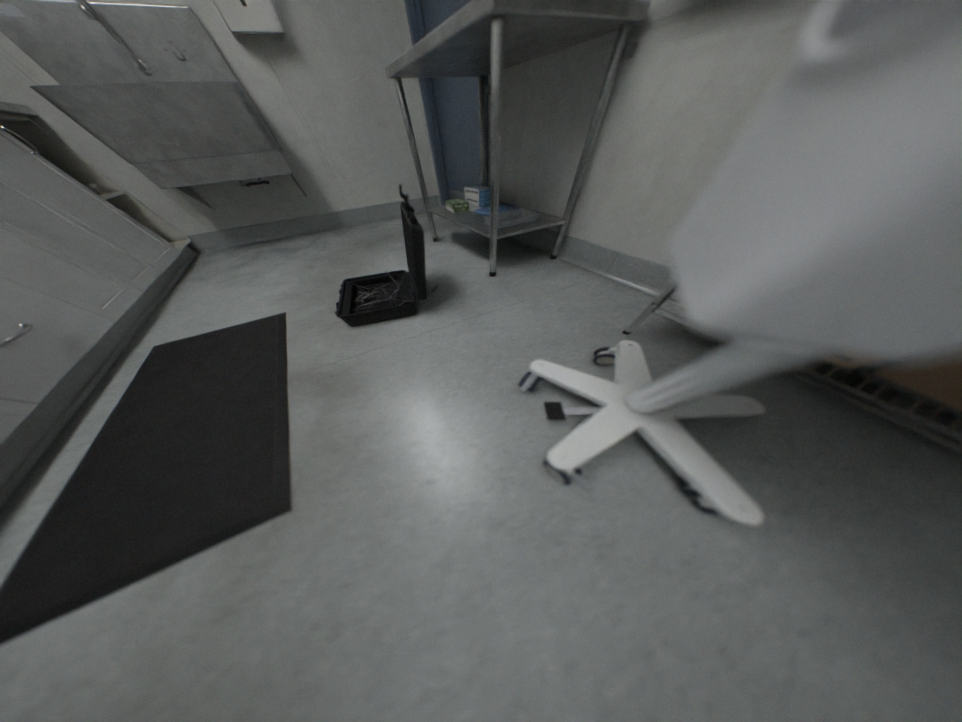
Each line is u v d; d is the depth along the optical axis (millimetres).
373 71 1490
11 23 955
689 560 408
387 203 2151
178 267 1570
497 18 521
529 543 438
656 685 321
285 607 398
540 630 362
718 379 308
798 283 114
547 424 609
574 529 449
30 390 642
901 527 421
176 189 1543
